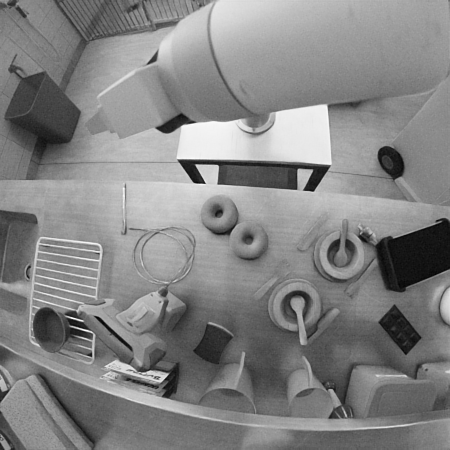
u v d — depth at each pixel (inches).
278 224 24.71
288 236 24.35
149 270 25.54
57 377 8.91
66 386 8.78
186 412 8.13
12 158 63.54
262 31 3.55
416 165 47.83
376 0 2.41
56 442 6.99
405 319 20.88
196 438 7.77
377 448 6.70
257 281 23.92
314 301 21.53
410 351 20.23
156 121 5.55
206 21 4.09
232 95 4.83
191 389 22.55
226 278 24.37
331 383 20.53
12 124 61.13
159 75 5.32
